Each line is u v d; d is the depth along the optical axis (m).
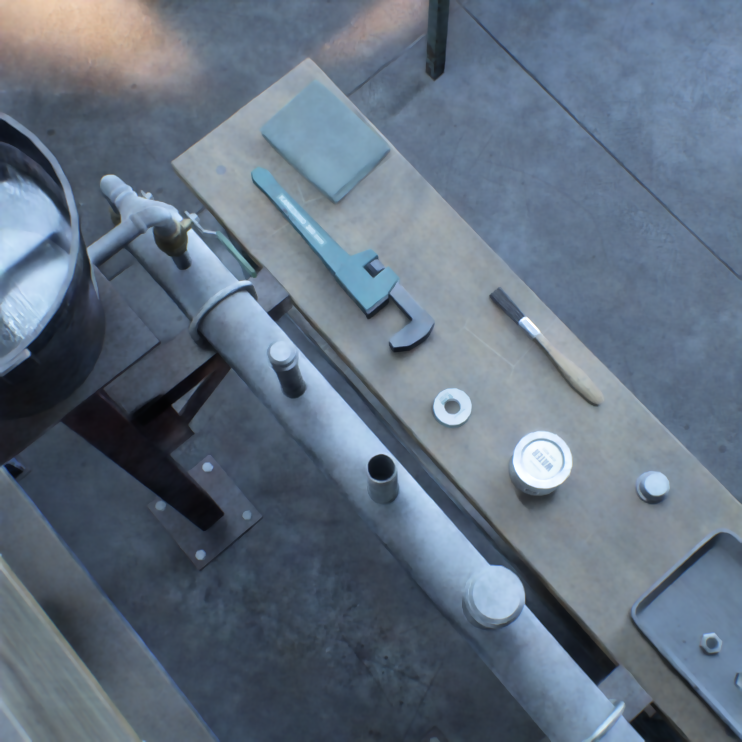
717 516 1.539
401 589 2.069
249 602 2.067
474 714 2.010
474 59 2.362
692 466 1.558
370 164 1.673
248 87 2.351
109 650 1.853
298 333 2.205
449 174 2.293
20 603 1.193
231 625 2.056
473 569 1.254
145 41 2.382
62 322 0.905
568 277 2.229
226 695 2.024
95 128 2.330
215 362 1.425
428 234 1.657
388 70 2.358
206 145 1.700
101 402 1.253
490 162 2.299
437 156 2.304
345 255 1.624
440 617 2.055
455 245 1.651
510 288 1.632
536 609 2.057
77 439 2.154
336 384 2.176
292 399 1.307
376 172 1.684
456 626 1.261
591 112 2.325
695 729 1.467
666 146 2.302
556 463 1.493
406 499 1.273
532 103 2.333
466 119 2.325
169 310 2.222
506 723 2.005
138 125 2.331
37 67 2.368
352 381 1.970
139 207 1.380
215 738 1.829
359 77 2.354
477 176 2.291
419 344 1.611
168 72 2.362
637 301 2.214
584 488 1.552
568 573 1.521
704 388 2.164
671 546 1.529
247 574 2.080
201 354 1.400
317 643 2.045
